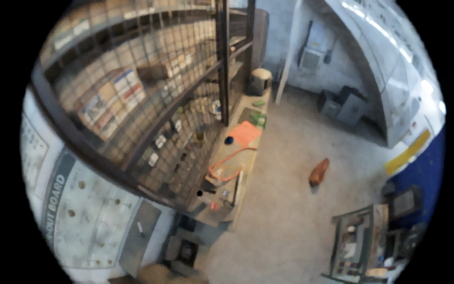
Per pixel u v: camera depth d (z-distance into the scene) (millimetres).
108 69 308
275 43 2658
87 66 200
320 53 2189
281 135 2300
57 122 61
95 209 308
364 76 2036
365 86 2225
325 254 1003
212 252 1172
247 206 1558
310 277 819
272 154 2051
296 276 881
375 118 2715
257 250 1191
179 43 666
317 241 1163
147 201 773
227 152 1000
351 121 2458
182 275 812
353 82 2431
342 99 2327
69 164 195
